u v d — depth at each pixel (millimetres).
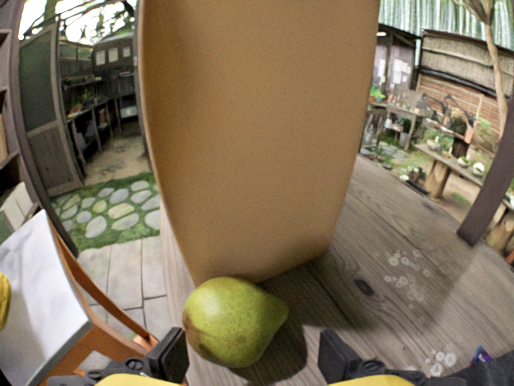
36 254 147
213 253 150
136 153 2479
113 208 1454
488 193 208
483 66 2093
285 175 147
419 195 385
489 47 1602
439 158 1662
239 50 89
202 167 112
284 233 183
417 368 108
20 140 441
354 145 166
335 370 69
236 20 79
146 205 1549
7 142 354
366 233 285
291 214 174
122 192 1669
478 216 229
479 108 2502
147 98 80
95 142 2913
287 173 147
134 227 1312
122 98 3384
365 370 55
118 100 3354
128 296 843
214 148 111
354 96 139
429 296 181
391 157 2865
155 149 95
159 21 61
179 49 73
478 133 1977
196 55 79
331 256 247
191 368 118
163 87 79
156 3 55
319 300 193
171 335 79
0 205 303
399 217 319
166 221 280
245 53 91
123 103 3451
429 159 3051
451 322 141
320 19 96
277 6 82
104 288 831
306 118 131
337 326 166
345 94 135
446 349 114
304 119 131
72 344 88
